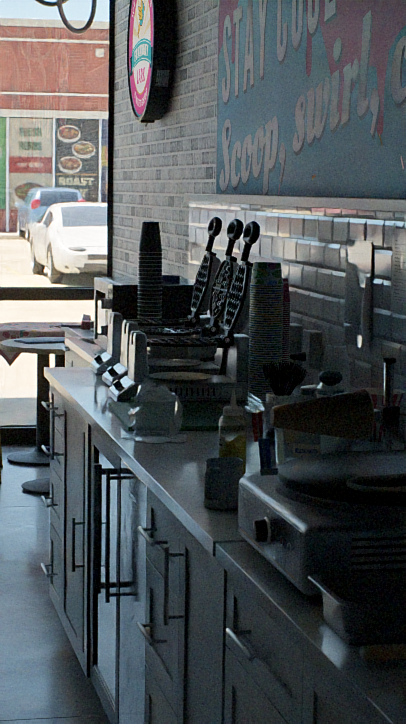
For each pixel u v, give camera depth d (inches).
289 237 197.70
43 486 311.12
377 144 177.24
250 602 102.14
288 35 213.96
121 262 356.40
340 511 93.55
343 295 175.20
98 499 157.49
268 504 98.61
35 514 289.59
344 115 189.33
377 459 104.38
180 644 125.26
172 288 225.89
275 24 220.66
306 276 189.84
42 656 201.80
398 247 156.53
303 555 90.77
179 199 290.01
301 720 90.33
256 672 100.71
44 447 208.00
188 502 122.32
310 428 114.28
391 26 172.05
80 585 184.18
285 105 215.86
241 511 105.36
